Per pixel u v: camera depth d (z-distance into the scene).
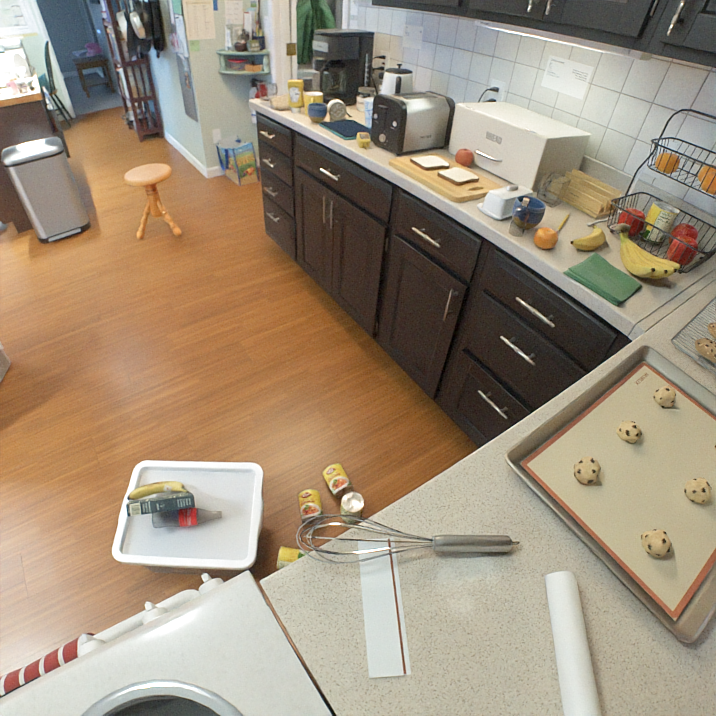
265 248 2.637
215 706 0.372
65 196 2.553
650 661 0.405
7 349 1.958
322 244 1.953
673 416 0.649
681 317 0.855
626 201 1.210
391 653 0.416
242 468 1.329
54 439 1.614
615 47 0.911
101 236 2.738
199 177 3.436
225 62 2.806
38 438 1.611
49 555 1.292
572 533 0.515
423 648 0.422
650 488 0.555
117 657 0.396
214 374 1.899
